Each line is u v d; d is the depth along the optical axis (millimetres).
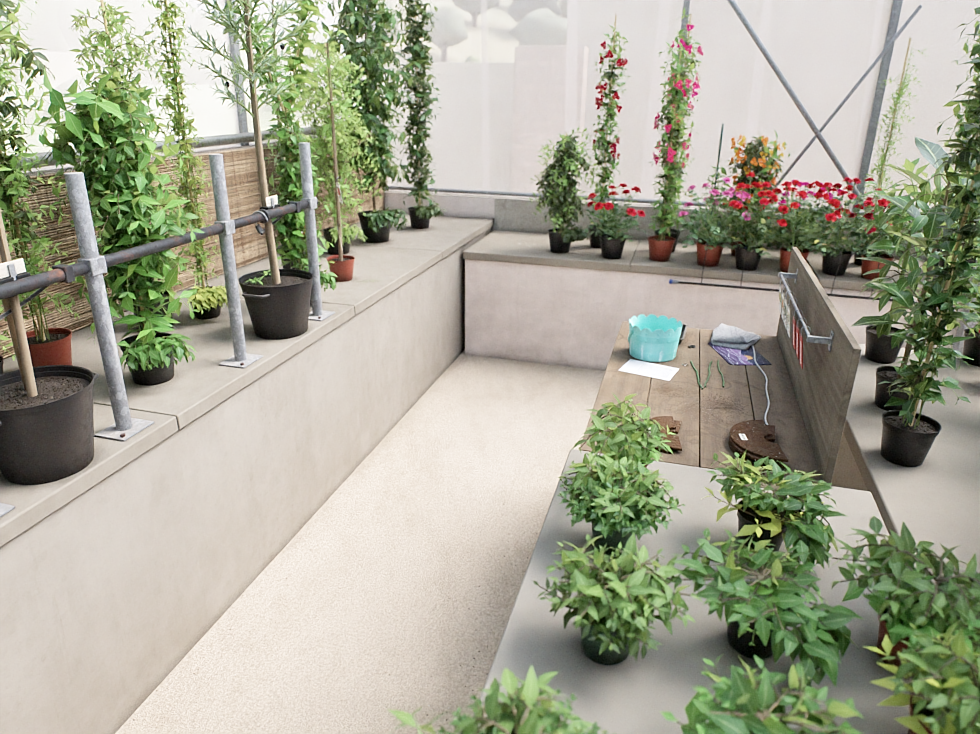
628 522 1249
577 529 1426
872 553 1084
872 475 1761
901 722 905
